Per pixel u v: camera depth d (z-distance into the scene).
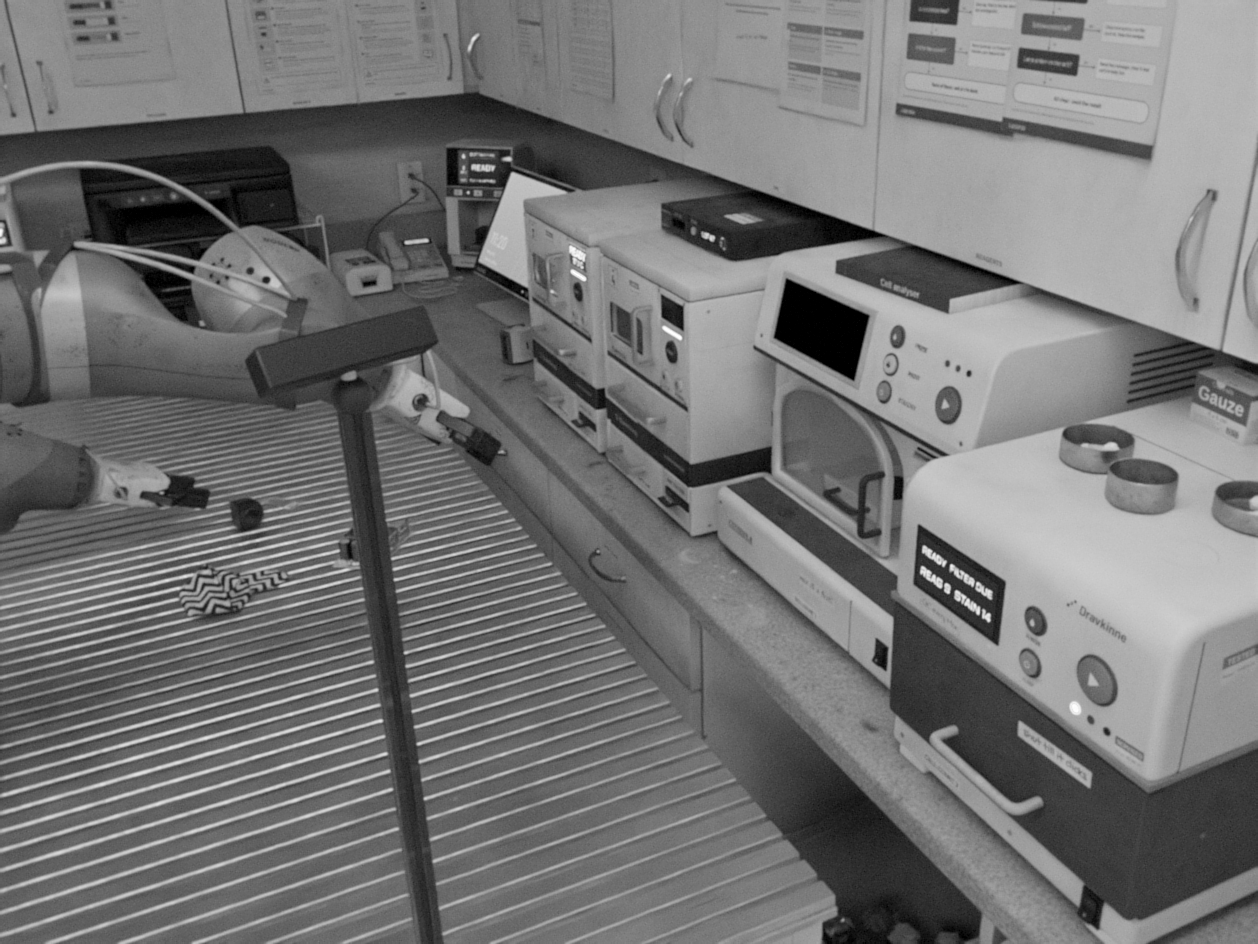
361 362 0.775
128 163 2.918
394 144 3.318
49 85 2.628
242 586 1.735
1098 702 0.984
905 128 1.504
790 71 1.706
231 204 2.833
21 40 2.575
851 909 2.063
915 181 1.508
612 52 2.246
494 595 1.707
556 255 2.019
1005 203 1.368
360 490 0.816
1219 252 1.121
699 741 1.392
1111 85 1.191
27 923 1.166
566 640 1.606
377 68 2.911
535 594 1.715
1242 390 1.177
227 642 1.615
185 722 1.455
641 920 1.156
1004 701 1.106
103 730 1.445
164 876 1.219
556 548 2.257
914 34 1.447
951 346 1.302
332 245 3.326
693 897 1.176
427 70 2.963
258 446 2.233
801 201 1.758
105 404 2.446
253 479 2.091
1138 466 1.103
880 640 1.394
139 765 1.382
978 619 1.111
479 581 1.745
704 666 1.780
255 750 1.401
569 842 1.255
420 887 0.970
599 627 1.623
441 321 2.806
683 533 1.808
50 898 1.198
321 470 2.117
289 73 2.829
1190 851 1.021
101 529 1.935
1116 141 1.199
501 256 2.808
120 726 1.451
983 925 1.242
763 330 1.633
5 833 1.291
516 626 1.630
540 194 2.725
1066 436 1.184
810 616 1.538
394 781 0.926
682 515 1.803
